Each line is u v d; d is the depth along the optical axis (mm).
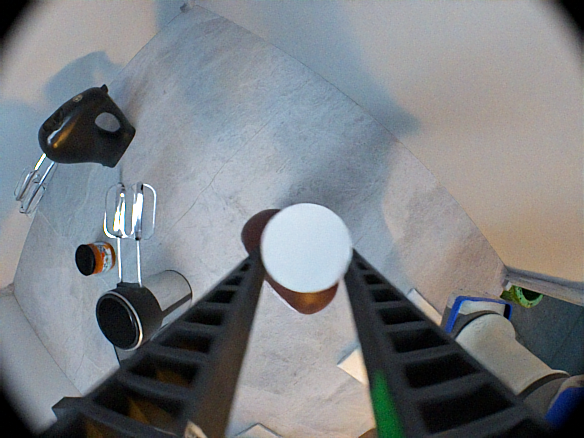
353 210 438
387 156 437
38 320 464
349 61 338
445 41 179
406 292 432
